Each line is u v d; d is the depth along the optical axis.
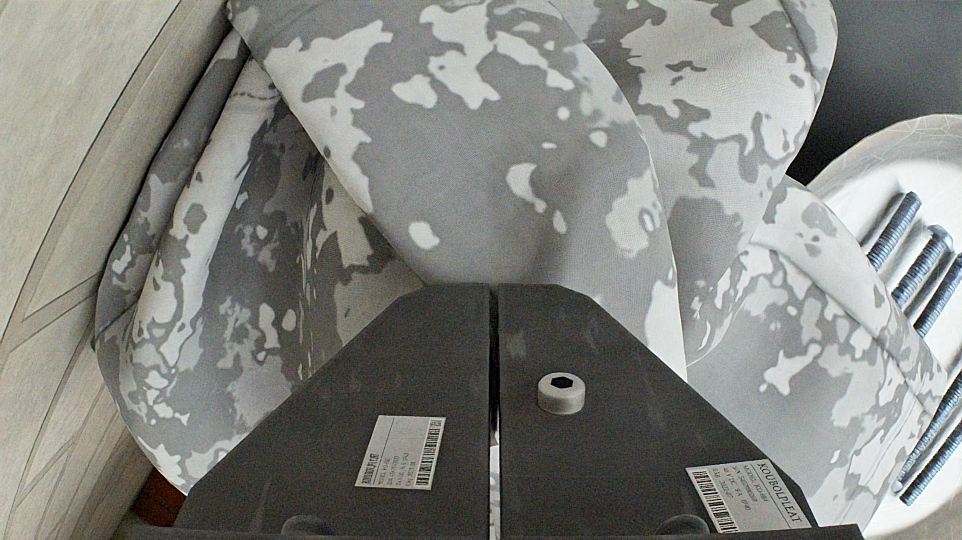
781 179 0.153
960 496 0.224
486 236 0.142
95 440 0.380
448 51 0.143
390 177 0.138
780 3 0.155
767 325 0.183
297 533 0.070
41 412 0.224
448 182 0.141
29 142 0.108
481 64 0.142
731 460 0.089
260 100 0.165
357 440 0.094
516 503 0.083
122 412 0.208
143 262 0.200
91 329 0.233
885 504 0.227
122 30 0.116
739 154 0.144
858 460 0.193
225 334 0.208
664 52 0.159
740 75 0.148
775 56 0.149
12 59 0.083
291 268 0.206
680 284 0.148
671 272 0.143
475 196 0.142
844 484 0.195
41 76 0.097
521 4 0.148
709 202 0.145
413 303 0.129
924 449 0.222
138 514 1.166
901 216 0.195
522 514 0.081
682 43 0.160
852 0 0.195
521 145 0.140
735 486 0.084
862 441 0.190
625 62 0.160
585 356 0.112
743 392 0.185
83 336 0.228
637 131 0.140
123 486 0.751
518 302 0.129
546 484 0.086
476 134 0.141
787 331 0.182
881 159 0.193
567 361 0.111
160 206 0.188
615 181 0.137
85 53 0.108
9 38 0.078
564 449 0.092
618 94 0.142
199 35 0.156
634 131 0.140
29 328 0.166
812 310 0.179
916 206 0.194
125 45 0.122
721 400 0.185
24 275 0.143
